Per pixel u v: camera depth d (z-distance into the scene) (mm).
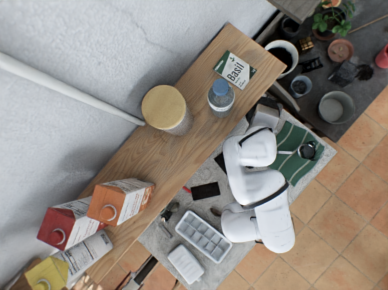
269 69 707
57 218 513
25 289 804
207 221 1144
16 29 272
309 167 1107
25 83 329
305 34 1198
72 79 393
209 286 1120
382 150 1912
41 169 500
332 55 1171
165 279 2028
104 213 489
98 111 518
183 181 710
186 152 716
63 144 500
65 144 506
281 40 1113
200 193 1153
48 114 404
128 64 486
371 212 1887
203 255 1134
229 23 731
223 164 1148
